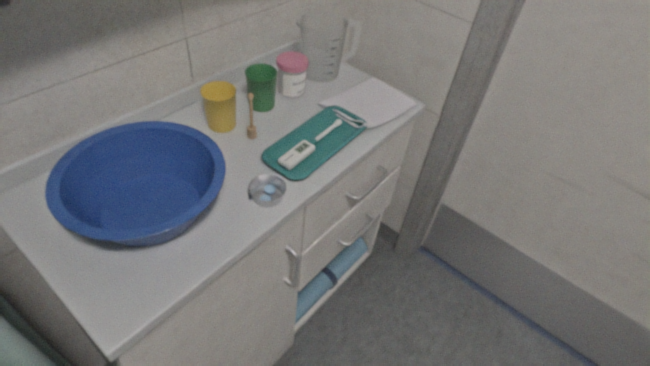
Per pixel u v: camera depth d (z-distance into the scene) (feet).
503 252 4.962
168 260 2.191
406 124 3.338
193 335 2.432
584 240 4.200
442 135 4.267
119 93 2.680
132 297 2.027
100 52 2.447
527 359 4.900
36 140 2.421
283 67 3.133
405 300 5.280
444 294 5.399
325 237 3.325
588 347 4.861
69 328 3.432
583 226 4.129
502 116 4.092
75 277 2.070
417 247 5.836
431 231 5.589
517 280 5.044
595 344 4.773
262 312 3.100
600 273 4.272
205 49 3.037
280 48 3.620
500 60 3.824
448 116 4.103
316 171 2.776
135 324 1.937
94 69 2.471
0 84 2.130
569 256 4.408
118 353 1.885
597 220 4.003
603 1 3.103
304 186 2.668
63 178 2.153
